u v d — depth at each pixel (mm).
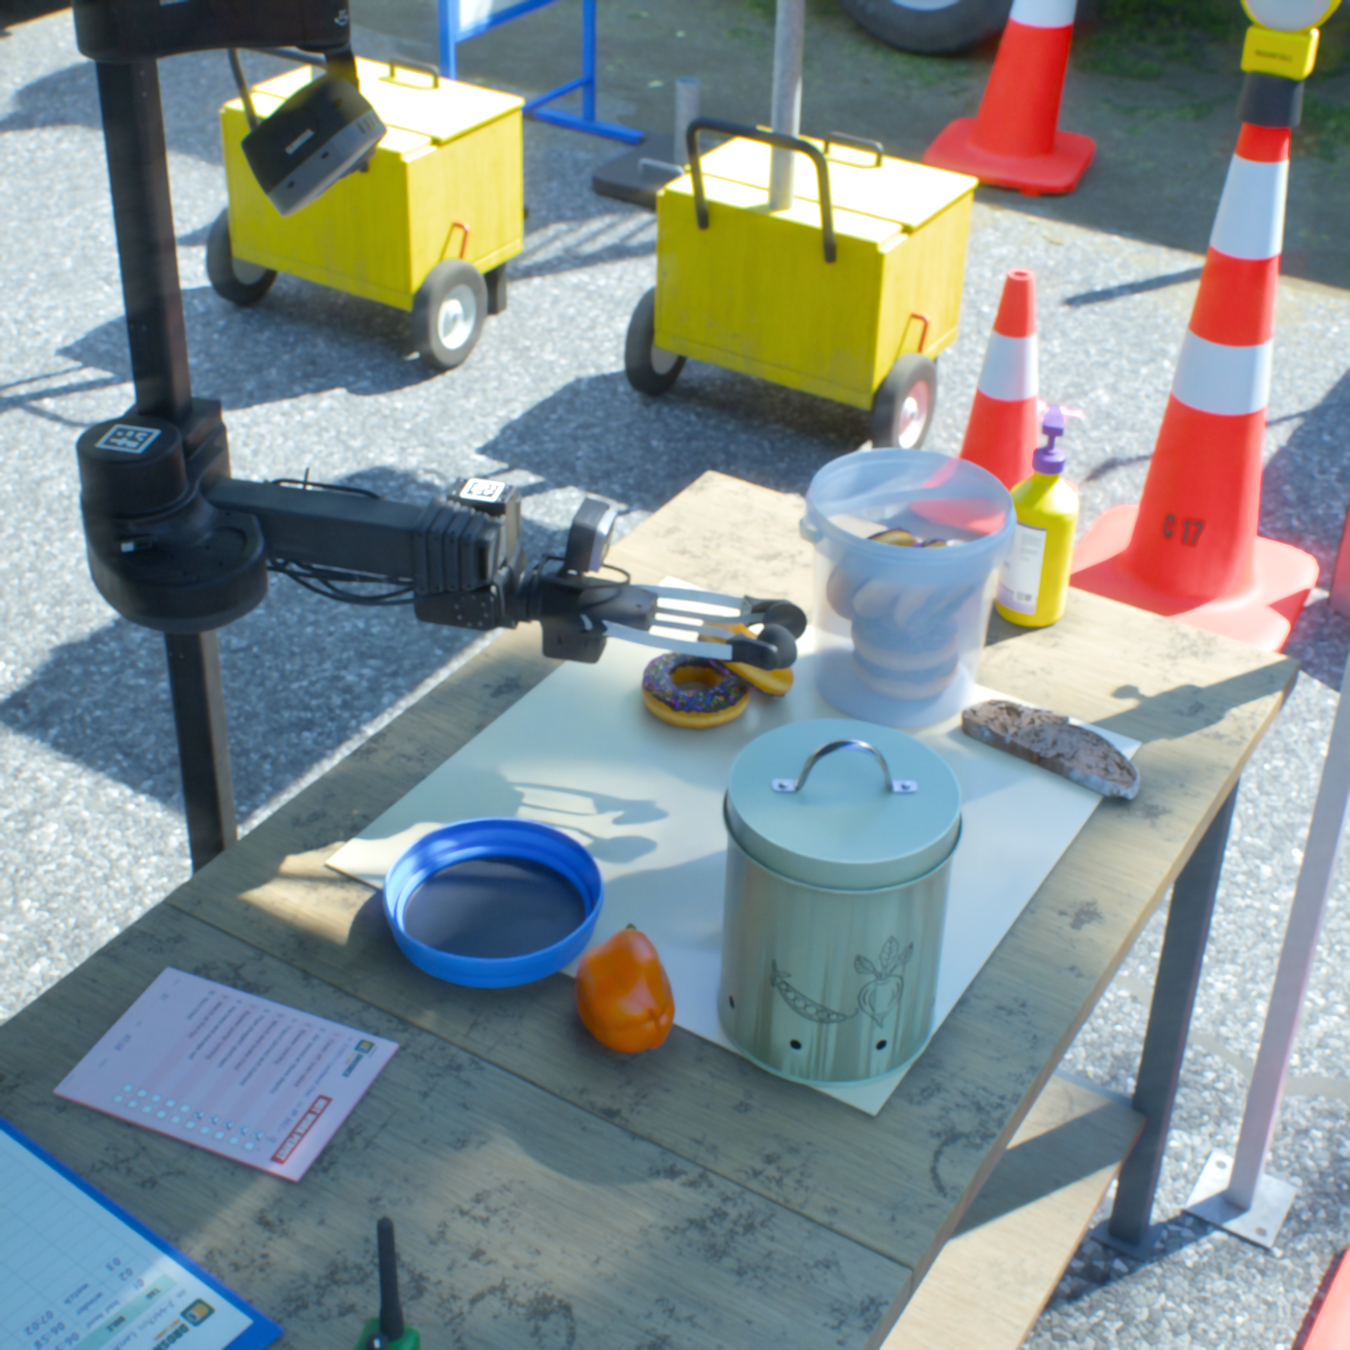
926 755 1541
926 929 1500
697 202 3919
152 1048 1553
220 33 1583
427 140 4162
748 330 4021
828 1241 1424
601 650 1812
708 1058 1568
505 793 1831
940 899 1503
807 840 1451
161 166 1632
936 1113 1528
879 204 3934
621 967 1542
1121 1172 2394
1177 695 2003
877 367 3915
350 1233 1416
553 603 1779
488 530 1690
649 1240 1419
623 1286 1386
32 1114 1497
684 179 4019
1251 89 3192
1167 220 5210
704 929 1687
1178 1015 2250
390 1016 1595
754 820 1468
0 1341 1325
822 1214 1444
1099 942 1695
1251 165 3241
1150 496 3555
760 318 3994
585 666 2005
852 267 3835
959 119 5807
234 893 1710
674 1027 1595
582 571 1759
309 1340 1341
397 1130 1496
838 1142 1501
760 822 1467
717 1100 1532
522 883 1721
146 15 1543
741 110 5809
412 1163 1470
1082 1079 2405
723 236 3957
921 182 4040
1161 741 1937
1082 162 5425
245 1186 1448
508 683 1982
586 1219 1433
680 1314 1368
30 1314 1343
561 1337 1350
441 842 1736
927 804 1491
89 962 1634
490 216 4406
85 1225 1406
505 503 1707
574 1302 1373
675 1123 1511
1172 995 2243
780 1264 1406
